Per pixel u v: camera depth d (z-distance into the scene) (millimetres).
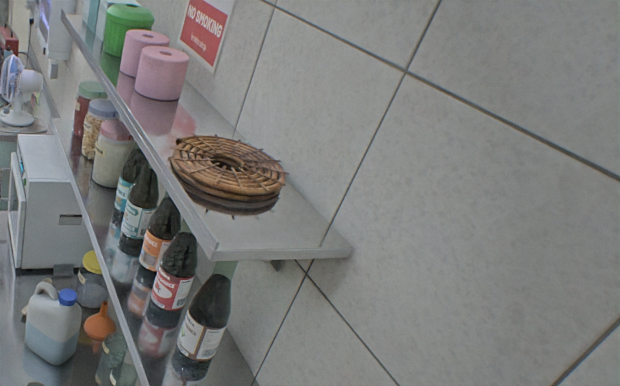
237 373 885
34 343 1342
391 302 612
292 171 790
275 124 831
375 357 639
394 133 605
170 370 870
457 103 529
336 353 702
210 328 821
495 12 490
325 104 718
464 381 525
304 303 766
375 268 635
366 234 648
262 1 865
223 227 656
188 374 868
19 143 1630
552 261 446
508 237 481
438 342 553
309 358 756
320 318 733
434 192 555
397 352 605
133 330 934
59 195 1480
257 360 887
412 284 584
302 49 764
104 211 1247
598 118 413
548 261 449
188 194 714
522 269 470
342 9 684
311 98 746
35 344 1341
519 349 473
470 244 517
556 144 442
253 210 702
